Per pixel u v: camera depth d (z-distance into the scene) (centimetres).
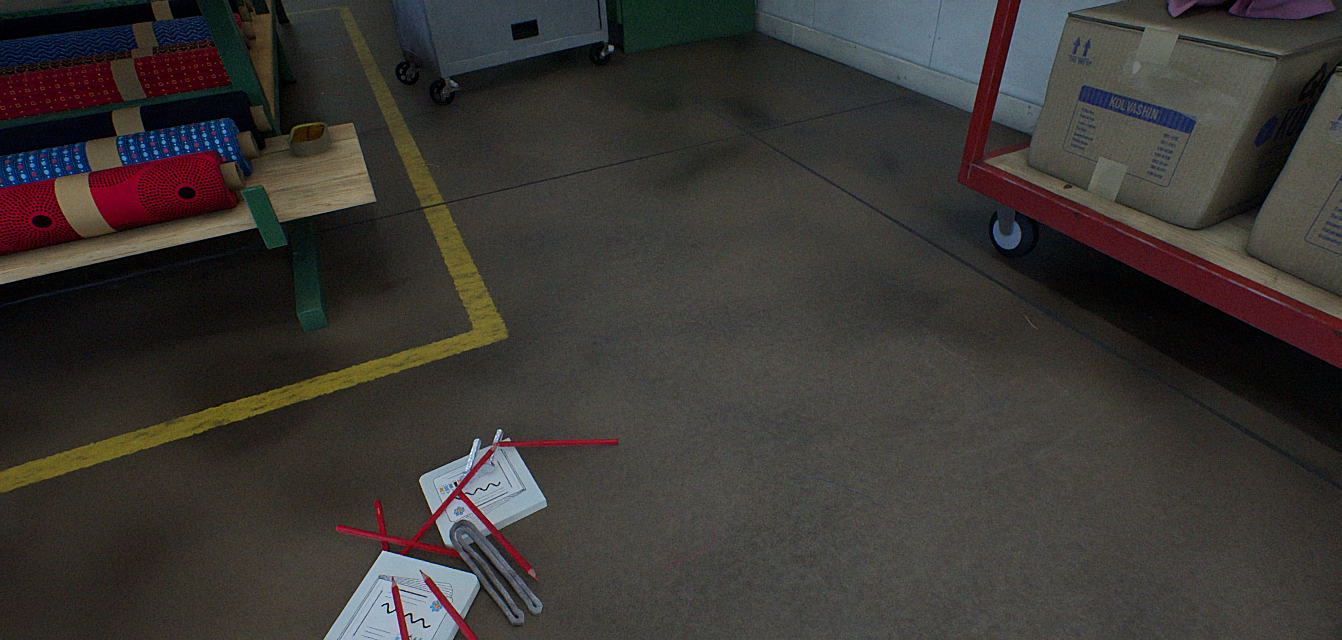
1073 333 108.1
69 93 131.2
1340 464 85.0
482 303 121.3
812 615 71.5
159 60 136.9
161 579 77.9
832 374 102.3
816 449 90.3
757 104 201.0
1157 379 98.7
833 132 180.8
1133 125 101.5
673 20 252.8
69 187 94.2
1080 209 106.0
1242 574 73.5
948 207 144.0
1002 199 117.8
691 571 76.2
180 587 76.9
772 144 175.7
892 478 85.8
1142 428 91.1
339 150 123.7
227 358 111.1
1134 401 95.3
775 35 259.7
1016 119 175.7
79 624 73.7
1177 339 105.9
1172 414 93.0
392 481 88.5
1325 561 74.4
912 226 138.0
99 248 96.6
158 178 97.6
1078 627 69.4
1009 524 79.7
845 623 70.6
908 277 122.9
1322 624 68.7
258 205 100.5
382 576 74.6
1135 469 85.6
